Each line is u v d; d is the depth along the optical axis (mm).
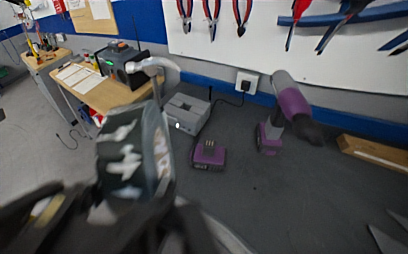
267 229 301
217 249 52
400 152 377
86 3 1064
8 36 3418
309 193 338
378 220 316
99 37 1207
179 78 887
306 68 418
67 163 1527
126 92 865
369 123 417
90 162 1516
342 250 288
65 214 68
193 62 768
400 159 367
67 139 1821
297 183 354
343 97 424
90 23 1166
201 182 417
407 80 348
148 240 63
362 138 427
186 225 63
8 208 78
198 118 534
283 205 326
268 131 420
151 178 115
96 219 1042
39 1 1730
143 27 860
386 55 339
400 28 319
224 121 587
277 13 402
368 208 325
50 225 58
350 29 339
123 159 115
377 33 329
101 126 142
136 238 57
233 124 565
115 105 790
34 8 1787
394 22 317
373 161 381
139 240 66
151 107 172
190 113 560
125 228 58
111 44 870
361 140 397
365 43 340
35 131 2010
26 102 2724
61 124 2065
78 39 1481
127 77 808
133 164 112
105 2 928
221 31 563
